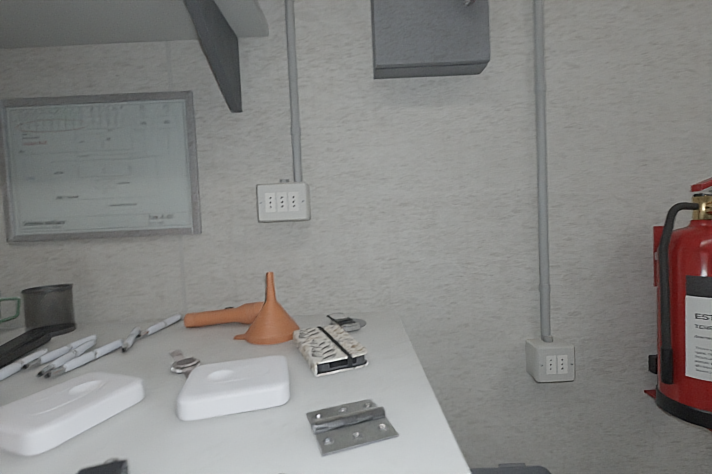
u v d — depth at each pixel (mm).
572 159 792
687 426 819
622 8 778
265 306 639
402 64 717
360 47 781
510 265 802
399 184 794
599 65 783
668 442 821
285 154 791
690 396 679
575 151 791
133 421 377
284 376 419
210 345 613
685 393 686
